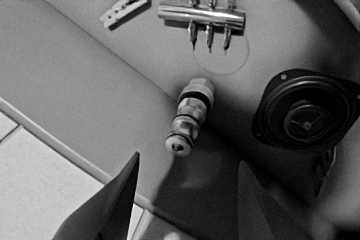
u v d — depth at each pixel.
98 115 0.223
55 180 0.178
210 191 0.257
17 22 0.222
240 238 0.132
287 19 0.204
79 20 0.275
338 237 0.385
